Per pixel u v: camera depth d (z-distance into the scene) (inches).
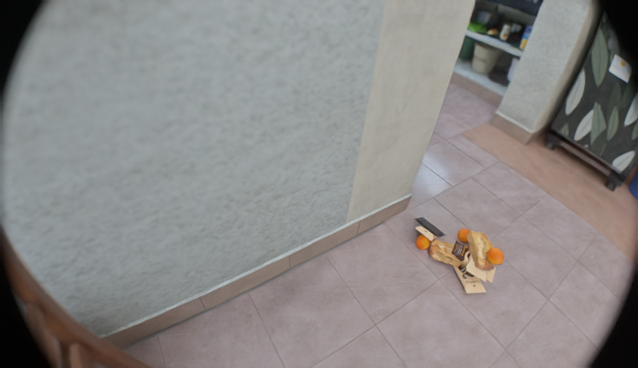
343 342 33.45
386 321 35.60
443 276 40.87
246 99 21.46
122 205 20.88
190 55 17.45
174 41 16.44
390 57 26.78
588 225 49.40
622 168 52.95
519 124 68.68
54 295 21.66
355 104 28.05
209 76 18.93
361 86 27.03
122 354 21.02
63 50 13.34
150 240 24.33
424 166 59.91
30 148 14.93
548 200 54.17
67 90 14.60
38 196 16.75
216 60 18.54
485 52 88.73
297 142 26.91
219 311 35.27
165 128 19.37
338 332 34.32
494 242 45.79
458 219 49.36
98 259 22.36
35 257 18.81
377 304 37.26
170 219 24.23
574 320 35.41
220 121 21.38
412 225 47.72
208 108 20.25
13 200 15.72
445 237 46.17
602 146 55.91
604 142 55.28
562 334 34.01
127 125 17.78
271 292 37.70
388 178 40.56
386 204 45.24
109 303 25.89
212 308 35.97
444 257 41.45
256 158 25.40
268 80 21.50
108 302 25.74
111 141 17.76
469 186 55.97
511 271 41.67
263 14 18.34
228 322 34.33
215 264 31.19
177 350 31.26
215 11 16.67
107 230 21.34
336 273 40.36
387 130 33.51
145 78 16.76
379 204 43.92
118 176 19.41
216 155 22.97
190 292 31.77
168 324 32.78
